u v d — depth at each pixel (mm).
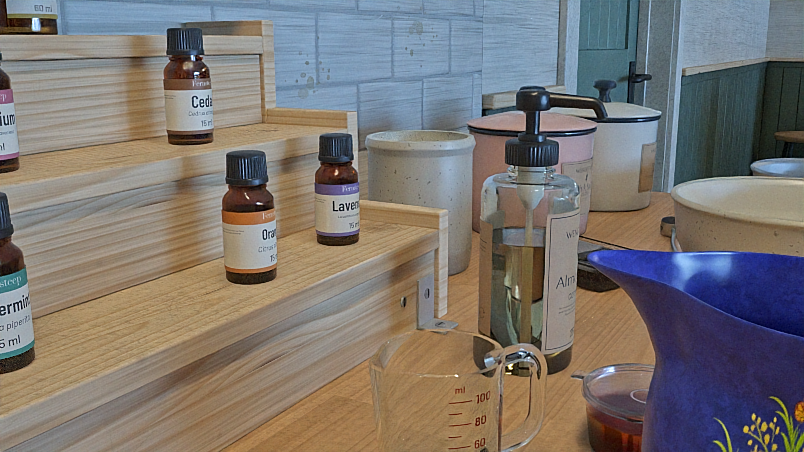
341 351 483
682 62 2448
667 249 780
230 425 400
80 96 484
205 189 476
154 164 434
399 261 524
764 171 823
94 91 492
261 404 420
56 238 390
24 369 326
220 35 578
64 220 393
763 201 700
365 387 470
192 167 459
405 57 978
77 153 464
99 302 410
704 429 236
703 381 240
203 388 380
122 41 501
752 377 224
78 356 339
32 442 301
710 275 291
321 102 838
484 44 1191
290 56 785
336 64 854
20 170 402
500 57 1247
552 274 468
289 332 435
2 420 284
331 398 455
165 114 501
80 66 481
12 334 320
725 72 3100
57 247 391
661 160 2372
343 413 437
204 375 380
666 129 2354
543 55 1409
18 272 320
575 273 484
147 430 352
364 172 926
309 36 808
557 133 781
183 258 467
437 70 1053
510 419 429
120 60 506
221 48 578
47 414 300
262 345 416
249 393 411
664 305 251
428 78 1038
